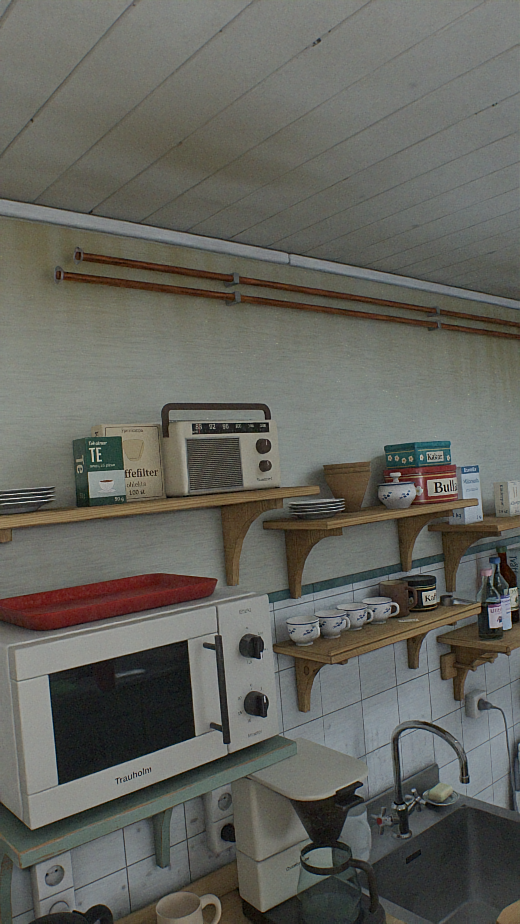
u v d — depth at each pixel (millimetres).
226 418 1626
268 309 1735
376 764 1880
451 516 2035
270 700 1185
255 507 1499
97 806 1001
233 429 1421
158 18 824
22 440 1307
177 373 1546
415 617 1831
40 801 915
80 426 1386
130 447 1329
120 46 872
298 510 1593
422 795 1945
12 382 1302
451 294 2238
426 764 2019
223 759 1143
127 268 1480
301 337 1803
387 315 1981
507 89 1048
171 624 1068
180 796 1040
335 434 1860
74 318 1393
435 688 2069
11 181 1232
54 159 1164
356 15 848
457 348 2263
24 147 1112
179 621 1078
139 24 832
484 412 2341
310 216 1535
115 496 1215
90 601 1217
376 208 1516
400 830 1749
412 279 2098
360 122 1125
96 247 1434
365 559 1904
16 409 1303
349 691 1830
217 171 1268
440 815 1850
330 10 834
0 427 1281
